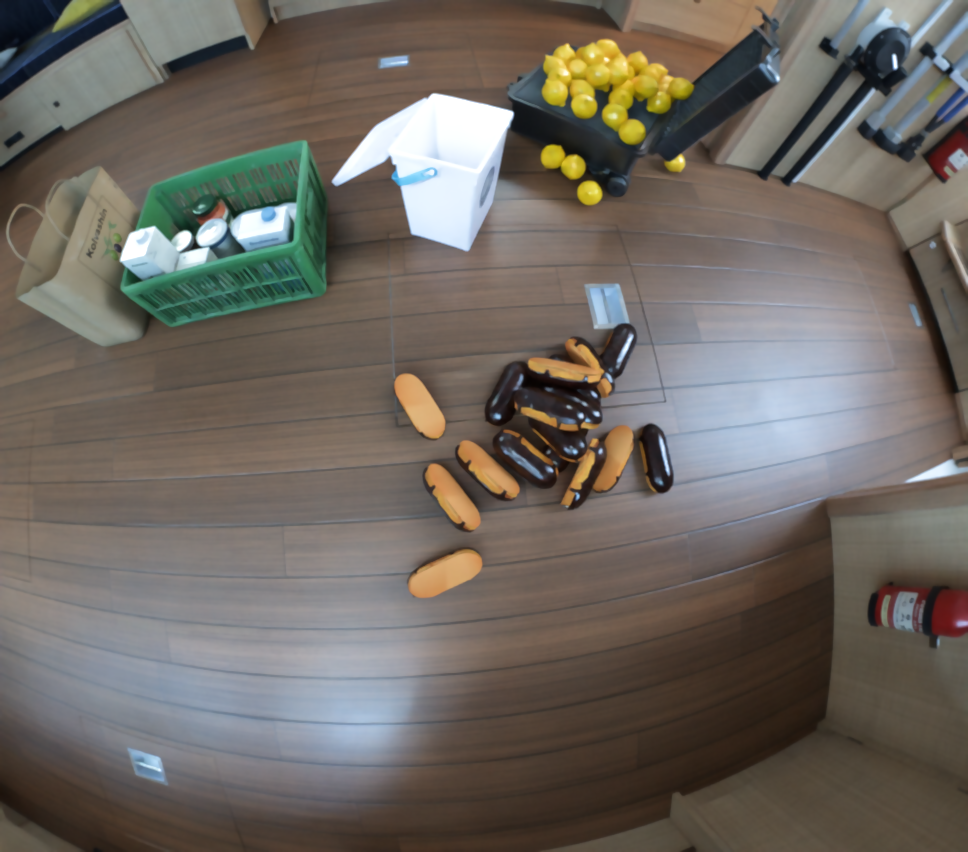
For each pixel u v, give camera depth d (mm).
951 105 362
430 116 665
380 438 734
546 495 710
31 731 525
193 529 690
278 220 615
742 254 845
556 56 741
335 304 799
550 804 560
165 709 594
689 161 922
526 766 585
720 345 782
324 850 522
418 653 643
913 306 852
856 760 368
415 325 787
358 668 635
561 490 711
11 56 682
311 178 714
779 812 360
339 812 553
